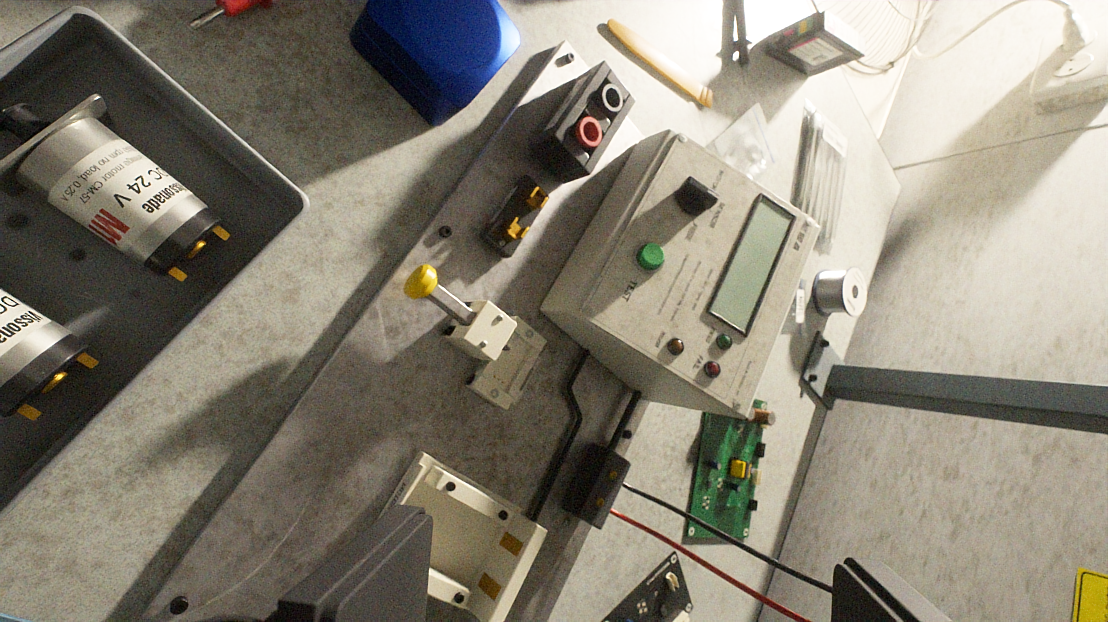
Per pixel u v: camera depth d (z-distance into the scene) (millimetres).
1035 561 420
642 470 414
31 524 212
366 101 291
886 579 84
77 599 220
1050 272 541
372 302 283
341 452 273
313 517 265
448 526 299
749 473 470
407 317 294
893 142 806
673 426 435
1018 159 643
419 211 309
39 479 192
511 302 333
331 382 270
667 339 327
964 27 851
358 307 288
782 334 531
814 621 499
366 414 280
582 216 368
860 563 90
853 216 620
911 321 613
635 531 409
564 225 358
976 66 782
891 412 566
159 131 234
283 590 257
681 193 352
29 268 210
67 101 217
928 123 780
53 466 195
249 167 249
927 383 499
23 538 211
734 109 487
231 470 253
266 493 253
